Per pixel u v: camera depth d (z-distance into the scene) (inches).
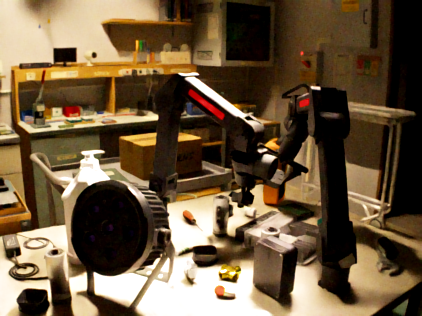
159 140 46.99
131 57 136.80
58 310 30.80
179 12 134.23
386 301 32.39
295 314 31.21
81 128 105.44
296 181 153.59
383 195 105.96
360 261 39.57
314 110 36.52
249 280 36.43
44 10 116.79
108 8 128.21
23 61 116.88
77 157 106.87
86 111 129.48
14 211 44.86
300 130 46.74
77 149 106.41
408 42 231.43
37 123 104.78
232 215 51.31
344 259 33.76
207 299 33.38
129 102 140.09
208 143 130.81
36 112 106.04
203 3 139.59
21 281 34.58
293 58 146.25
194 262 39.39
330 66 133.25
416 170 170.34
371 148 124.64
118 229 30.27
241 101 153.51
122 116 123.73
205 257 38.91
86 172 37.02
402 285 34.72
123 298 33.11
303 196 126.30
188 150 63.24
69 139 104.58
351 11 117.90
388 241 39.78
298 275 37.22
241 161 42.04
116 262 30.07
